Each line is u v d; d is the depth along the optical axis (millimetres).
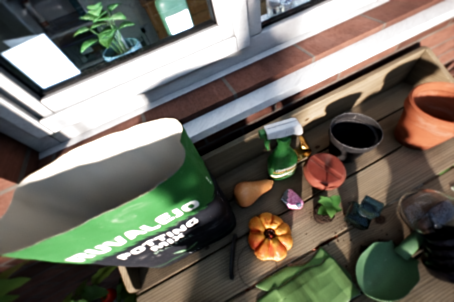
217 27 426
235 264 459
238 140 519
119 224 234
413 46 633
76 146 448
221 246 488
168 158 353
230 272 418
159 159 345
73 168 284
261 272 441
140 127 279
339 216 476
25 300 741
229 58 492
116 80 414
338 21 541
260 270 443
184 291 448
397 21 511
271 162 493
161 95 484
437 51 731
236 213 528
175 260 463
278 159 475
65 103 403
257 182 523
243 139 518
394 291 360
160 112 461
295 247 456
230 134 550
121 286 769
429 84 484
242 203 493
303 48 501
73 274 758
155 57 414
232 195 560
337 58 484
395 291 359
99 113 449
